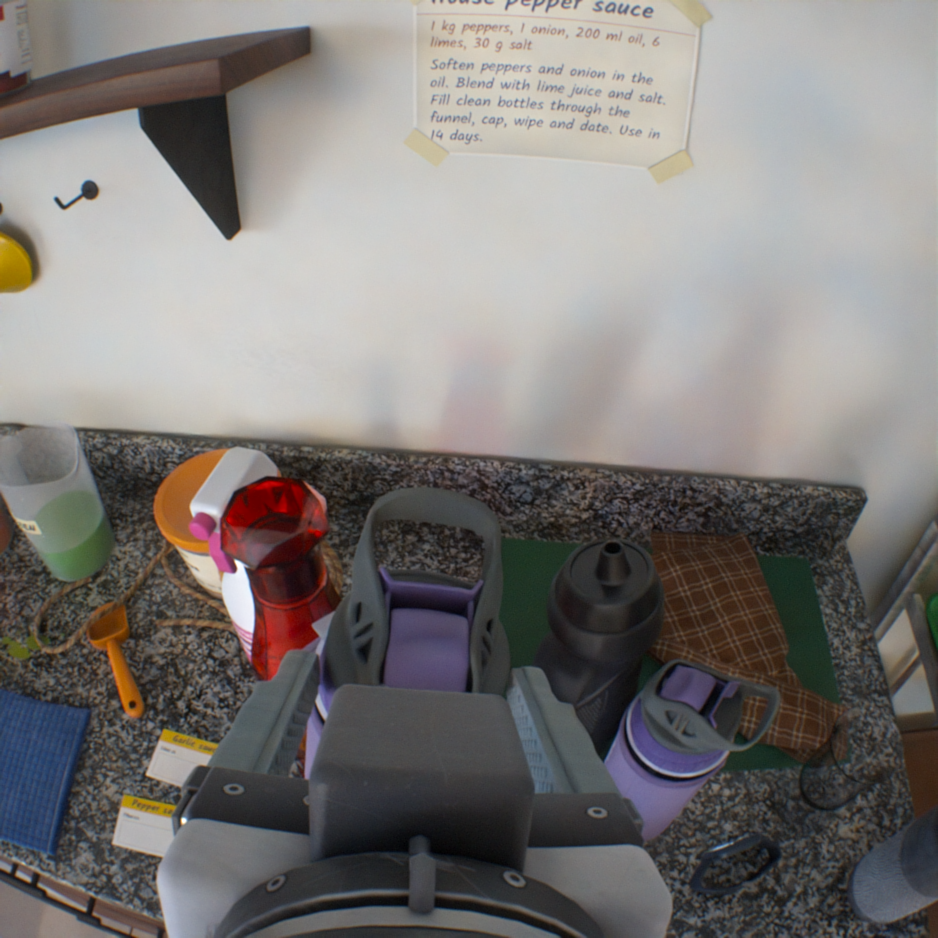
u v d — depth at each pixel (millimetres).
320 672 234
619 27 423
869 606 850
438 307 612
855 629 637
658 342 614
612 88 458
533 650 625
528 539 728
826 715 556
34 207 548
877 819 477
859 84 419
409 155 515
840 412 642
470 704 115
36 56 436
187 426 734
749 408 652
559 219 543
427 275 590
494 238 561
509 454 722
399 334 634
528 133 491
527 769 93
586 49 438
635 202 525
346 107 488
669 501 709
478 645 217
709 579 676
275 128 501
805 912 422
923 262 515
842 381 616
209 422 727
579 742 171
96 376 694
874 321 566
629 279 574
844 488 710
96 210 554
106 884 422
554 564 703
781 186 495
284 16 432
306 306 620
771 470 703
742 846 444
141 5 416
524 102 474
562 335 620
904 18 368
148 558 688
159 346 661
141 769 509
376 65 462
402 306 614
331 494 746
